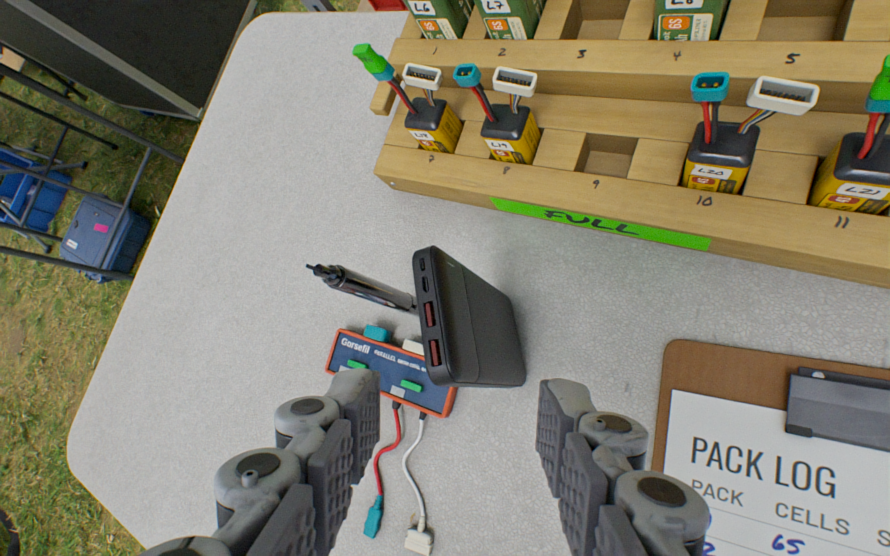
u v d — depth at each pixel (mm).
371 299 300
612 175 327
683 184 282
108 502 477
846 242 238
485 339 251
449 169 353
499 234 362
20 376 1954
